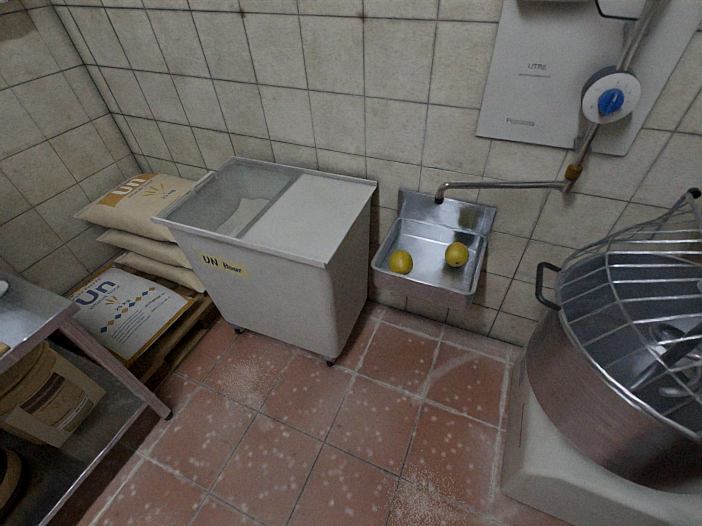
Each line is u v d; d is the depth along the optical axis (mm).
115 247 1761
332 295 1104
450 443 1262
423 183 1172
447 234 1249
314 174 1291
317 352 1407
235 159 1392
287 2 956
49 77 1336
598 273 920
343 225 1069
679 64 730
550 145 924
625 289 955
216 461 1247
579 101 833
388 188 1243
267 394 1420
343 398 1397
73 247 1575
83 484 1209
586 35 749
